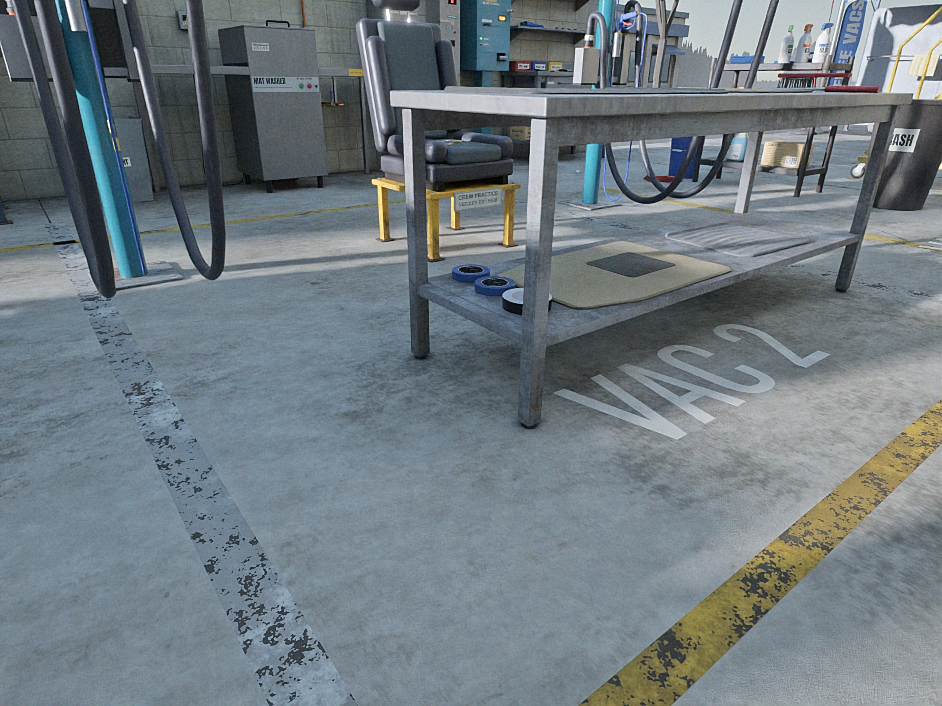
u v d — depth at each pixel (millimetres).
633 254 2049
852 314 2265
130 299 2342
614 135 1335
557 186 4970
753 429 1504
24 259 2840
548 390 1684
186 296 2380
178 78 4543
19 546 1106
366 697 842
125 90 4364
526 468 1344
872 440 1463
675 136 1471
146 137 4392
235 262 2827
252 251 3010
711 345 1984
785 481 1309
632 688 857
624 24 3840
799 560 1091
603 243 2225
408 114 1565
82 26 2111
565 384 1719
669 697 845
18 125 4062
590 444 1435
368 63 2918
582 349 1945
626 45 3884
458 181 3081
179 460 1358
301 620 960
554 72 6003
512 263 1969
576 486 1286
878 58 10661
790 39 4455
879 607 995
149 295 2387
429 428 1494
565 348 1951
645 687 859
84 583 1027
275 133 4406
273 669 879
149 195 4212
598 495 1258
